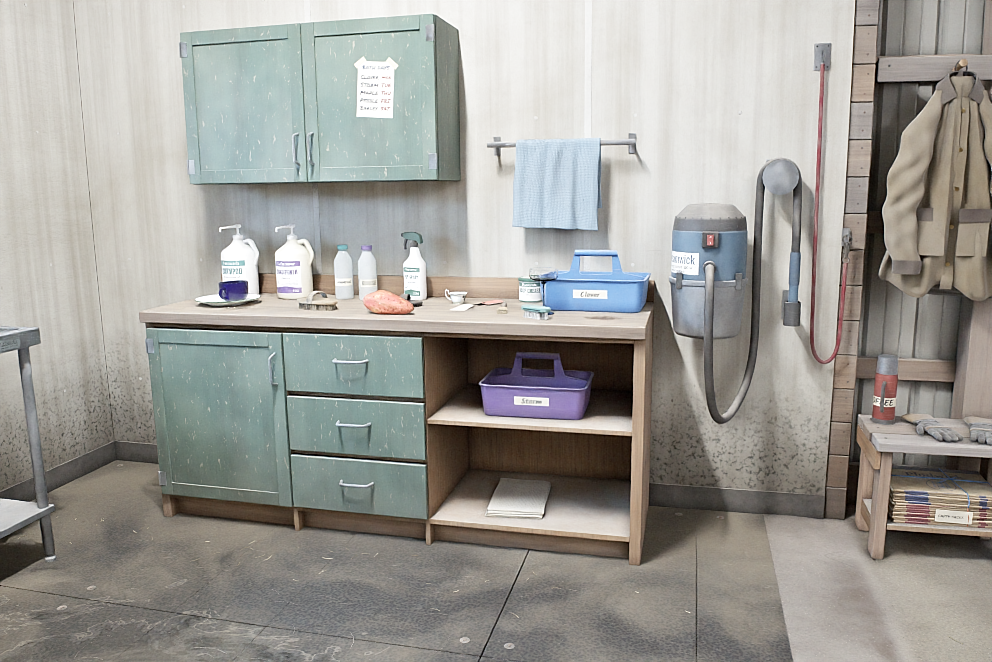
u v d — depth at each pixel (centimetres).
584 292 296.5
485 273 338.2
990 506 276.9
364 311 304.8
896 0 302.4
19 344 268.8
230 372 307.5
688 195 312.7
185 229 368.9
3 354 332.0
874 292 323.6
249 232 361.3
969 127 278.1
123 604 259.1
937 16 300.5
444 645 235.5
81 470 377.8
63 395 366.1
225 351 306.4
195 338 307.9
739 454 326.3
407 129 302.1
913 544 298.4
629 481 336.4
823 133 296.9
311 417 302.3
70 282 368.3
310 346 297.0
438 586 271.0
